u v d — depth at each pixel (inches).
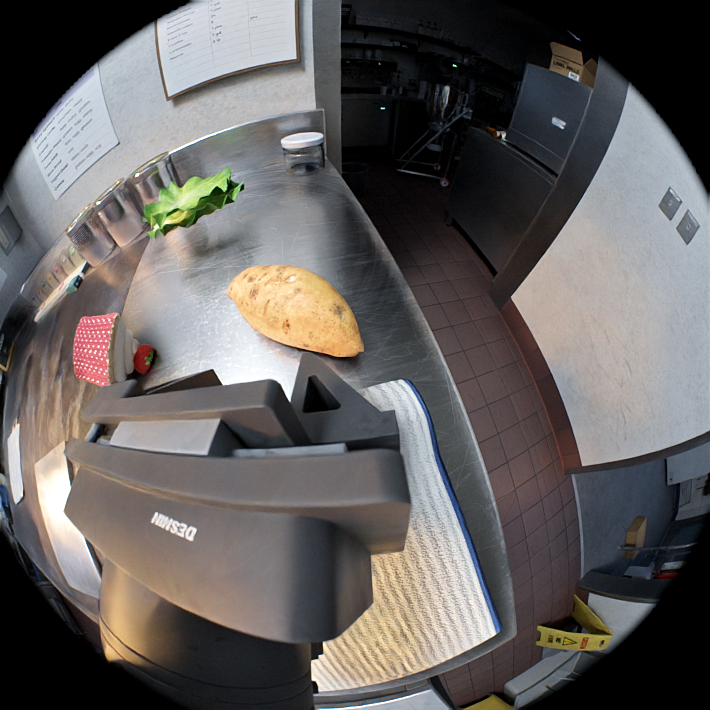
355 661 2.51
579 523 28.66
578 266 25.82
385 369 6.61
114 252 9.81
